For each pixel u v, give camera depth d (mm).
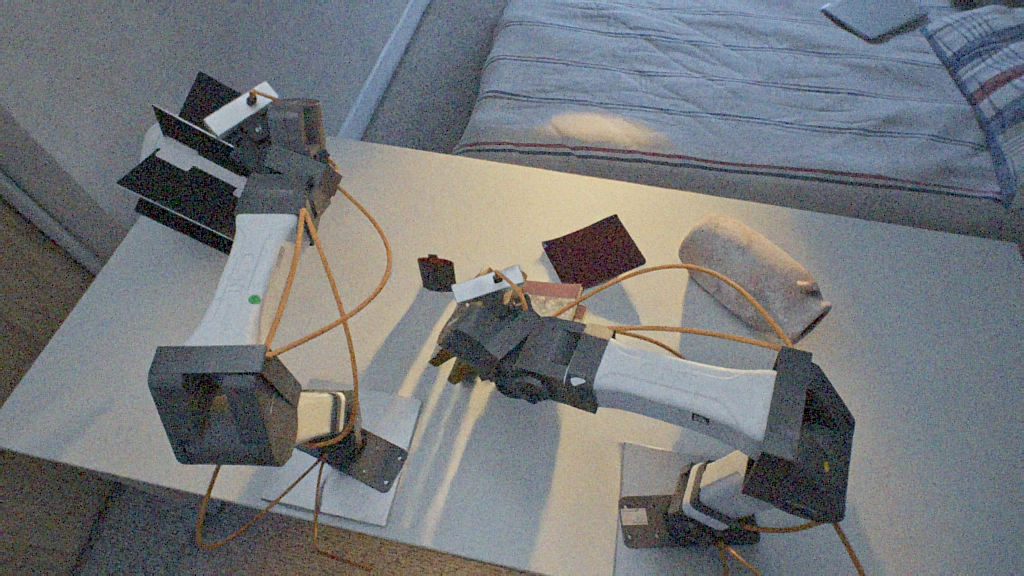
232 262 516
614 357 501
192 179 829
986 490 837
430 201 1143
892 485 840
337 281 1033
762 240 928
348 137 2236
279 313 468
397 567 1471
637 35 1761
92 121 1080
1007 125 1443
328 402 689
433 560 1481
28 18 925
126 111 1156
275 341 964
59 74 996
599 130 1515
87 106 1064
